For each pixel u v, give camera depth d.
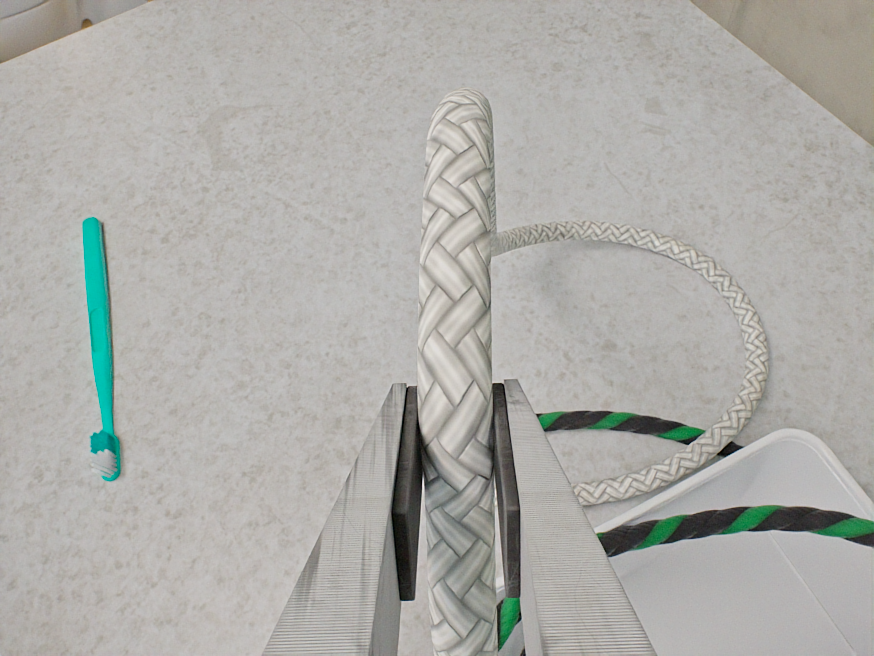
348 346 0.423
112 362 0.428
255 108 0.524
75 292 0.455
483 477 0.109
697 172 0.468
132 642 0.351
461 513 0.110
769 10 0.723
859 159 0.464
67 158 0.512
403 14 0.563
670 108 0.496
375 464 0.094
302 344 0.425
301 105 0.522
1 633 0.357
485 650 0.119
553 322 0.421
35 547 0.377
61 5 1.436
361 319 0.431
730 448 0.367
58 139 0.522
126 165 0.505
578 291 0.430
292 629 0.068
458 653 0.117
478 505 0.110
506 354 0.413
